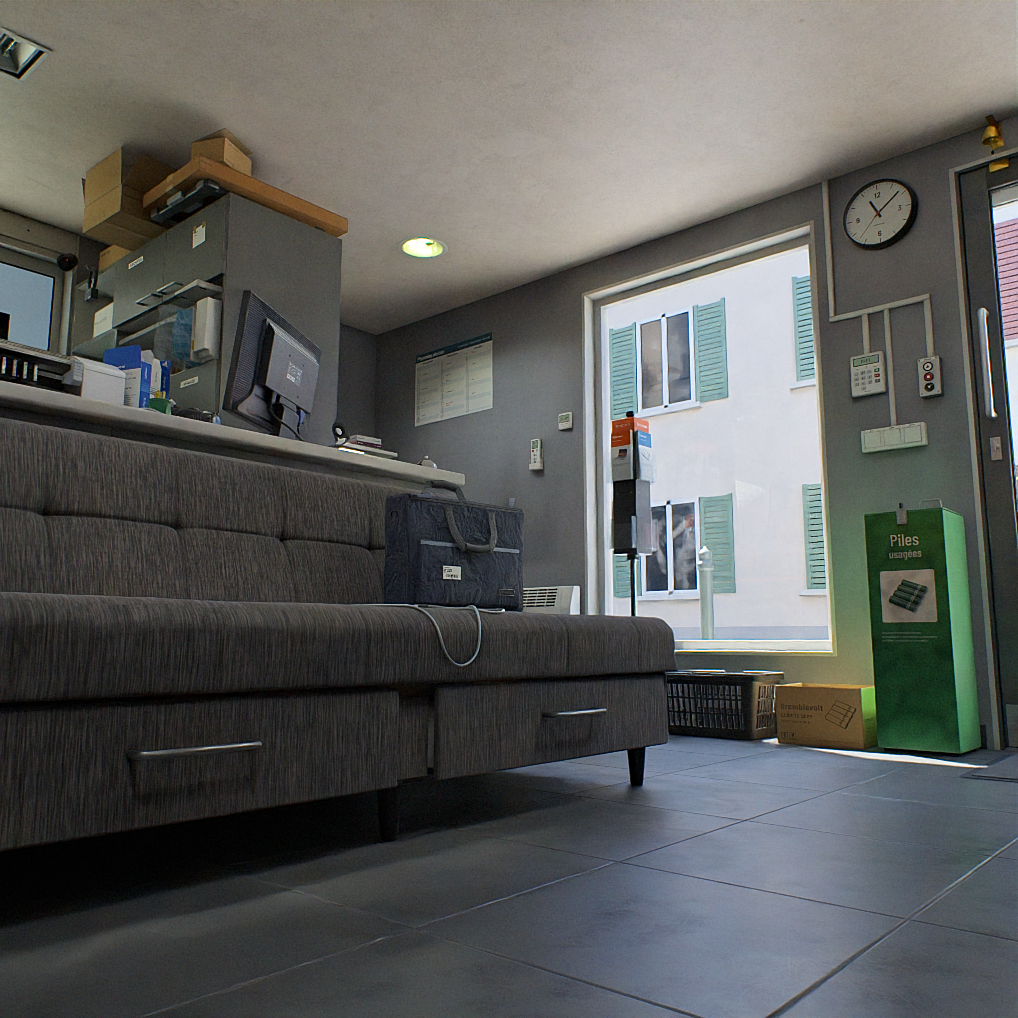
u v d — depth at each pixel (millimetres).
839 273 3487
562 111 3107
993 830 1684
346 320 5139
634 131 3228
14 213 3847
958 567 2924
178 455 2007
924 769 2484
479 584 2268
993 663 2975
